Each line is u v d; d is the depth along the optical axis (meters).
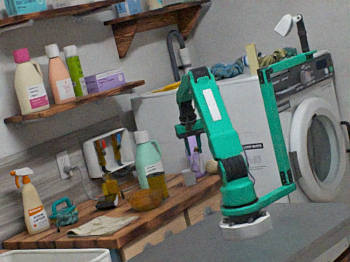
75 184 3.336
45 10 2.990
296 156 3.267
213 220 2.717
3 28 3.027
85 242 2.704
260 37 3.947
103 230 2.739
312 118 3.379
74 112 3.392
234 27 4.020
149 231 2.779
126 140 3.558
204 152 3.424
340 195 3.650
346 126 3.600
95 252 2.608
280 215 2.583
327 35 3.734
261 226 2.410
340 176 3.544
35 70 3.026
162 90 3.545
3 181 3.019
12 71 3.128
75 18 3.451
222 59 4.113
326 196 3.417
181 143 3.486
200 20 4.130
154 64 3.893
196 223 2.731
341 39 3.698
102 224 2.839
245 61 3.774
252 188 2.435
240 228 2.399
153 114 3.537
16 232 3.045
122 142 3.575
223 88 3.279
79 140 3.383
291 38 3.848
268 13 3.886
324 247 2.286
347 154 3.761
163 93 3.472
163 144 3.548
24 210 2.966
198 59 4.202
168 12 4.005
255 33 3.958
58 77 3.119
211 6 4.068
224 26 4.054
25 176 2.963
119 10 3.590
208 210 3.082
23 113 2.994
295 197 3.293
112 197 3.165
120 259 2.665
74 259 2.677
